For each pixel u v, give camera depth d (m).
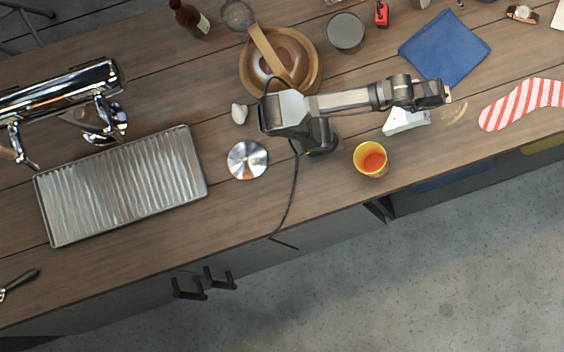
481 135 2.769
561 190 3.749
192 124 2.769
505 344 3.647
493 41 2.817
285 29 2.708
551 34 2.822
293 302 3.669
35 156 2.751
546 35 2.821
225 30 2.818
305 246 3.398
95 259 2.702
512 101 2.778
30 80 2.789
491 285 3.684
